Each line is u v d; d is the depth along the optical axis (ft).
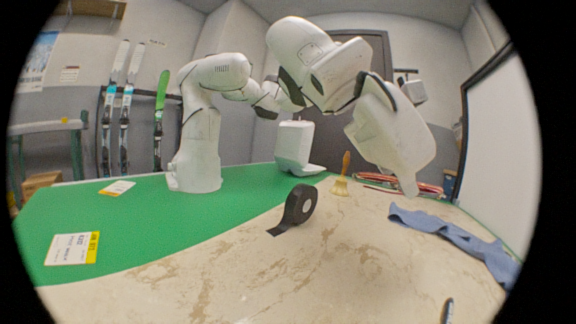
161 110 3.593
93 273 0.177
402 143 0.256
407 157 0.252
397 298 0.314
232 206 1.086
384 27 2.636
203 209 0.956
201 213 0.900
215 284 0.416
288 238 0.789
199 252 0.560
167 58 3.589
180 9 2.952
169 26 3.035
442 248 0.515
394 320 0.220
